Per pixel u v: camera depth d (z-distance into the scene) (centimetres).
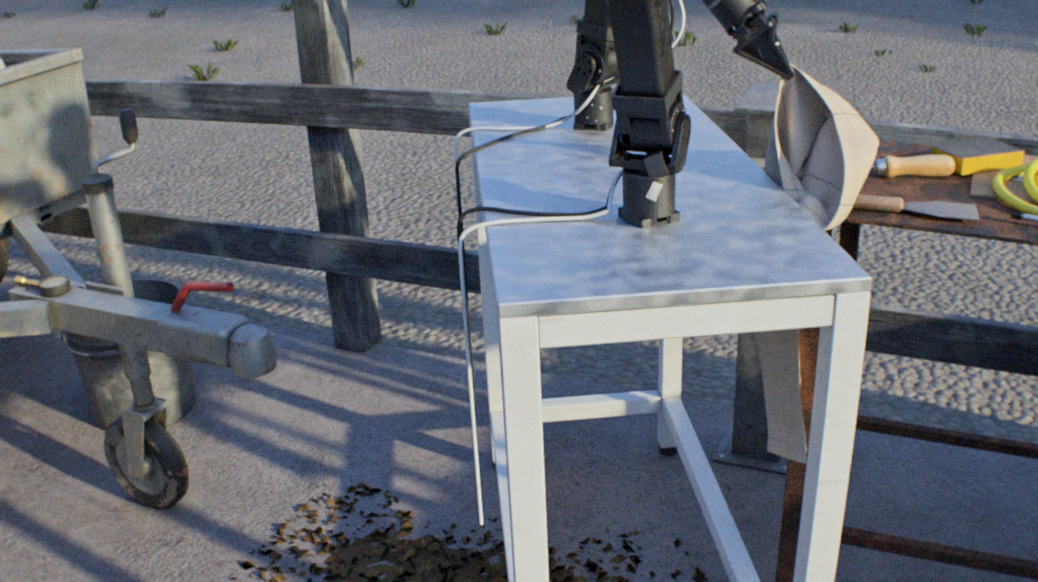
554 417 200.9
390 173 400.2
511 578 153.0
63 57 221.3
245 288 300.0
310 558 181.3
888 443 206.7
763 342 145.1
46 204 227.7
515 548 110.8
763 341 145.0
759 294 100.0
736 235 112.4
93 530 190.2
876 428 174.6
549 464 206.4
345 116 225.2
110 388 217.4
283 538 185.9
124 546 185.4
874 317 192.9
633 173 114.8
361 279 249.6
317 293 293.9
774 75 542.7
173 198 386.6
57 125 225.4
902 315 190.3
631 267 105.1
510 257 109.1
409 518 191.0
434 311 278.8
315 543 184.9
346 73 230.3
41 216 226.9
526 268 106.1
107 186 166.4
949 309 265.8
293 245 247.2
